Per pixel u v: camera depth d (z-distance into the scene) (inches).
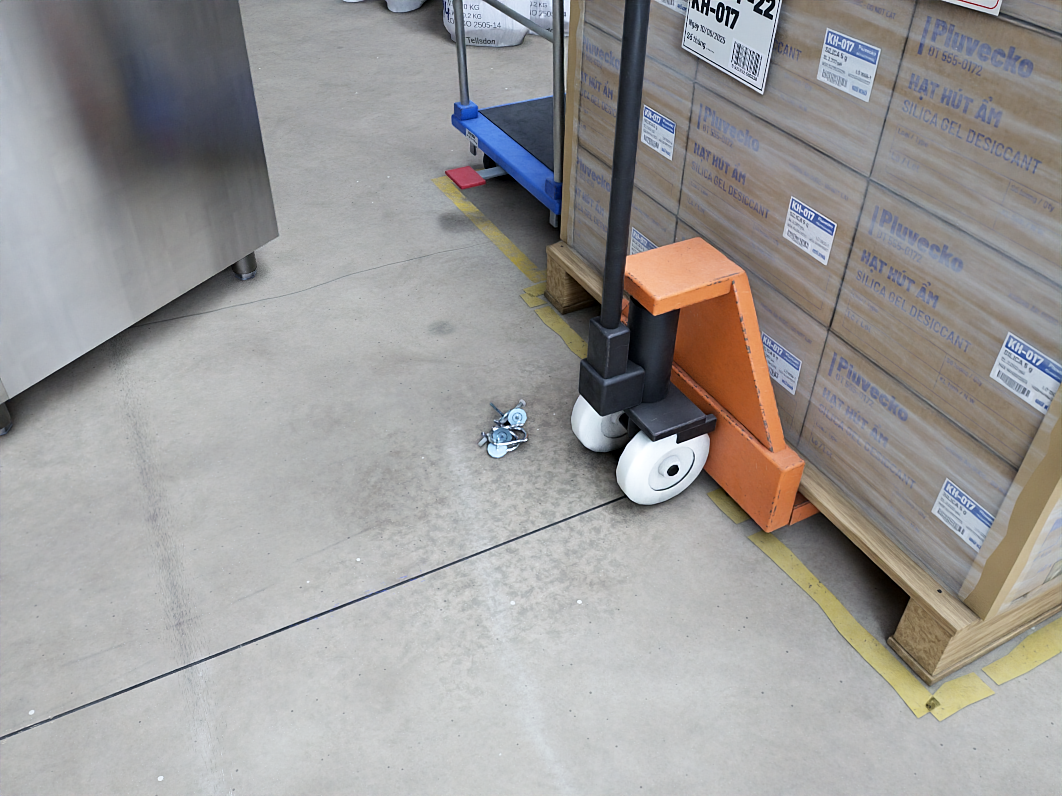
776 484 58.32
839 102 49.51
